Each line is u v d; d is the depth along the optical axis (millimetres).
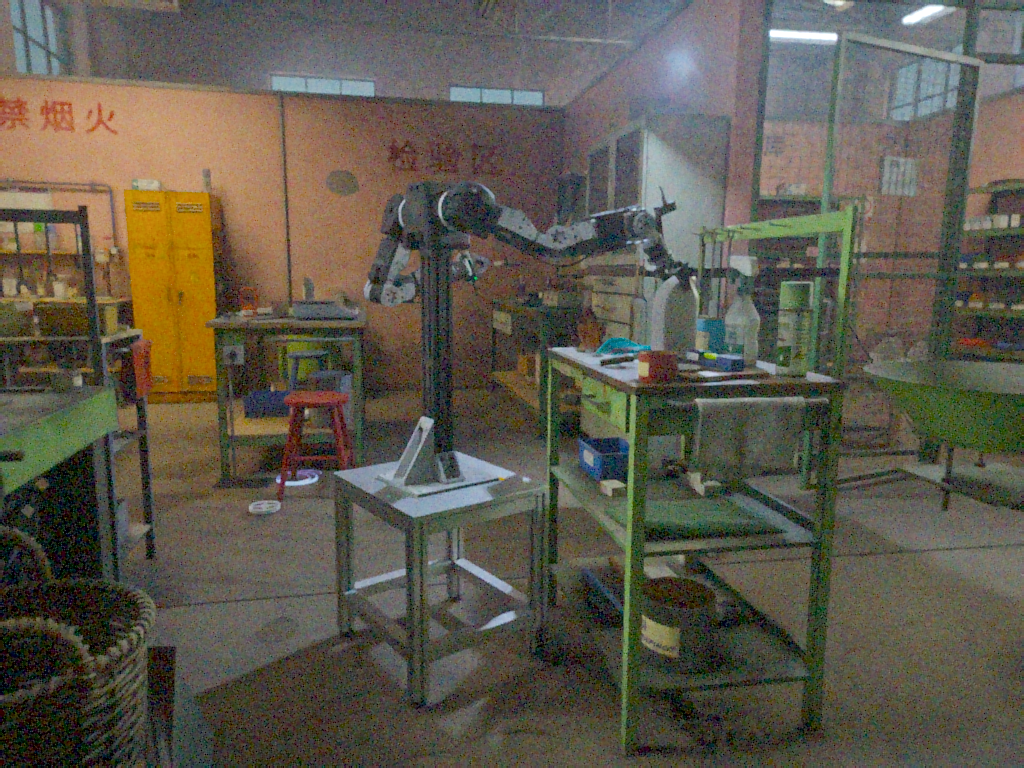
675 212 3353
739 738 1594
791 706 1714
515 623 1840
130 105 5514
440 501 1718
